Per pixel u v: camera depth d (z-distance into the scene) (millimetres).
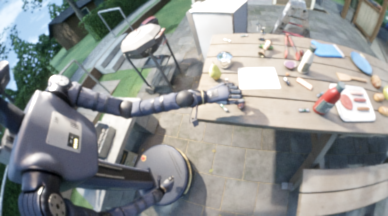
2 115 105
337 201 369
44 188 139
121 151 980
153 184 915
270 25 2022
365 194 264
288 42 684
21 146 136
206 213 929
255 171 1004
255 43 751
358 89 372
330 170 483
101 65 2445
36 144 179
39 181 137
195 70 1840
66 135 280
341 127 356
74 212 192
